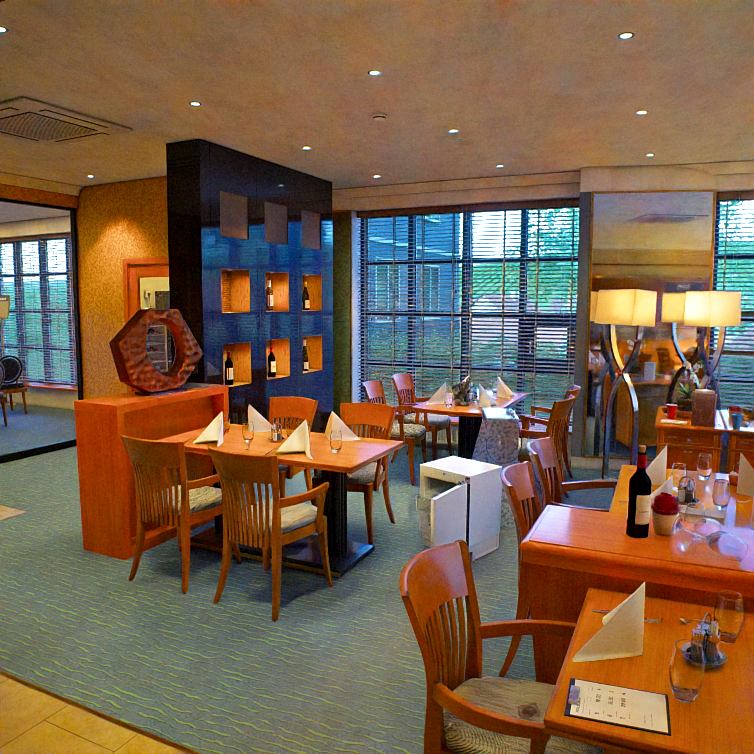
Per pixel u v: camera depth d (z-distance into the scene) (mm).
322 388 7190
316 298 7098
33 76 3631
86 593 3678
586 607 1958
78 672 2870
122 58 3401
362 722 2555
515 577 3943
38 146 5311
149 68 3563
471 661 2068
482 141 5271
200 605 3560
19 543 4424
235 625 3341
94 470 4203
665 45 3193
